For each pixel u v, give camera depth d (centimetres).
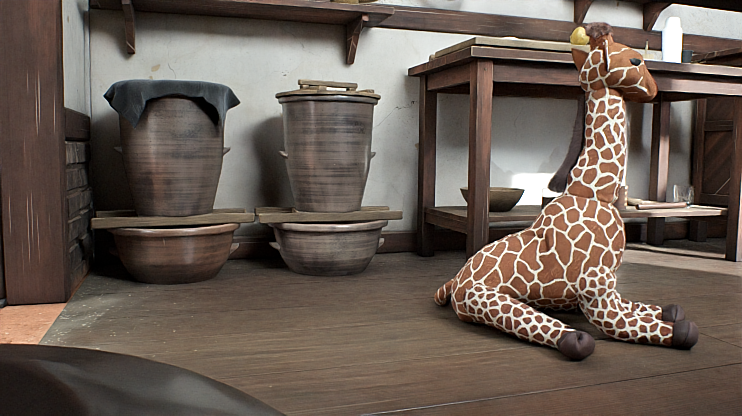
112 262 213.0
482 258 140.5
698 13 282.7
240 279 192.1
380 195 242.6
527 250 135.4
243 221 192.9
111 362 12.3
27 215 154.2
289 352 123.1
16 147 152.0
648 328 127.6
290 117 196.4
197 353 121.6
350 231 192.7
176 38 214.0
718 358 120.2
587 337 117.5
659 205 232.3
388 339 132.3
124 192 213.5
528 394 102.6
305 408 96.2
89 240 201.6
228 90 187.9
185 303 161.1
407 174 245.3
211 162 186.1
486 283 137.5
